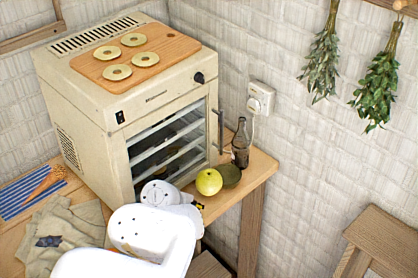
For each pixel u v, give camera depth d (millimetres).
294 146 1376
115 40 1172
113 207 1258
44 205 1313
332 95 1103
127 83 1018
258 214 1619
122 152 1077
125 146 1074
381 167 1156
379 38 988
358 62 1058
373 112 976
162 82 1059
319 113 1232
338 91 1144
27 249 1188
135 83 1030
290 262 1711
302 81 1225
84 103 1037
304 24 1125
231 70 1431
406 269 1074
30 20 1199
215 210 1302
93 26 1347
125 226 687
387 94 978
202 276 1881
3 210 1299
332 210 1382
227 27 1347
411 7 840
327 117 1215
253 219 1608
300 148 1362
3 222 1267
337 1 948
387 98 971
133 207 707
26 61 1245
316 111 1236
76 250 623
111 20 1295
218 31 1387
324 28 1002
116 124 1016
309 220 1496
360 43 1029
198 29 1462
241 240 1742
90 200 1327
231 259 2099
